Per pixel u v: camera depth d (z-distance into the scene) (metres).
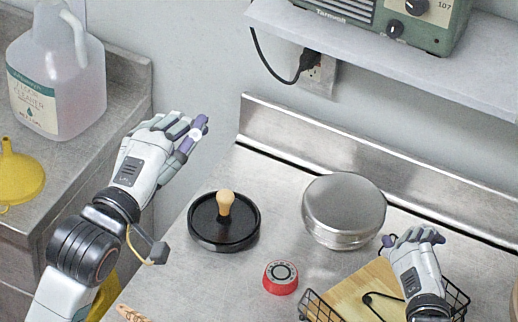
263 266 2.050
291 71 2.100
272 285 1.998
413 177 2.124
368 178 2.179
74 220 1.473
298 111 2.177
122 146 1.558
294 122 2.174
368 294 1.967
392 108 2.086
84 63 2.131
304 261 2.063
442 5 1.706
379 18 1.774
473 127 2.029
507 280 2.060
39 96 2.145
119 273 2.547
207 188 2.168
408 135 2.110
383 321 1.898
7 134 2.234
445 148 2.089
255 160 2.225
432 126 2.070
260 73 2.180
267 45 2.127
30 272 2.183
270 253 2.071
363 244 2.074
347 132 2.139
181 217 2.116
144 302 1.982
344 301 1.976
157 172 1.520
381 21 1.776
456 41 1.771
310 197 2.071
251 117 2.218
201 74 2.254
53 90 2.119
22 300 2.263
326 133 2.154
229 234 2.068
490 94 1.730
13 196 2.106
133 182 1.511
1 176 2.103
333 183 2.097
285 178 2.197
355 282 2.005
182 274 2.027
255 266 2.049
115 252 1.475
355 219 2.041
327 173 2.211
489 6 1.856
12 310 2.305
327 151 2.183
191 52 2.228
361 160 2.157
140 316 1.943
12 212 2.101
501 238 2.119
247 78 2.204
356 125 2.153
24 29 2.369
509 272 2.073
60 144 2.224
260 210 2.139
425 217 2.150
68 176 2.169
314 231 2.050
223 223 2.080
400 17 1.755
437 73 1.755
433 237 1.830
